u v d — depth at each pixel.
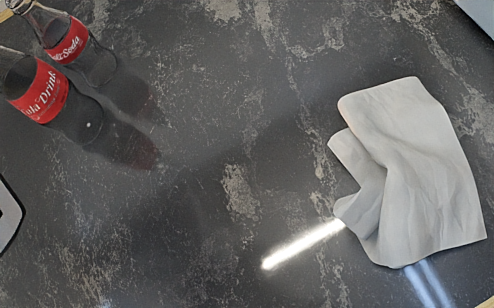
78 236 0.409
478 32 0.456
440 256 0.405
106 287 0.397
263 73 0.446
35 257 0.403
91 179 0.423
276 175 0.422
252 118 0.435
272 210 0.415
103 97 0.445
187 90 0.444
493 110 0.435
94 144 0.432
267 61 0.449
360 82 0.443
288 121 0.434
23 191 0.421
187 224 0.412
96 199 0.418
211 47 0.455
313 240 0.408
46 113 0.337
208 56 0.452
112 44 0.461
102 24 0.470
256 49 0.453
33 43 0.470
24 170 0.427
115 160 0.427
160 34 0.461
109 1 0.478
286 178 0.421
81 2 0.481
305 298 0.397
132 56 0.456
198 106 0.439
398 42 0.453
